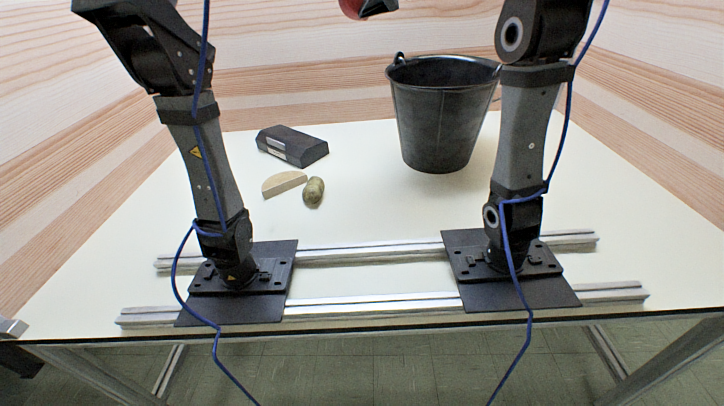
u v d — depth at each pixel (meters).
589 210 0.675
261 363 1.148
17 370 1.129
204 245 0.497
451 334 1.178
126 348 1.237
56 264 0.659
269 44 0.990
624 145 0.821
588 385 0.998
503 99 0.399
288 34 0.971
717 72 0.585
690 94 0.639
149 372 1.152
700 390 0.955
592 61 0.915
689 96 0.641
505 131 0.410
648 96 0.738
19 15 0.613
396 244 0.604
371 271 0.590
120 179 0.849
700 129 0.624
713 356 1.030
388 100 1.117
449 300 0.499
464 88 0.638
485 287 0.500
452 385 1.035
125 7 0.306
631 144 0.798
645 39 0.734
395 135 1.049
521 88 0.364
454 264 0.531
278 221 0.733
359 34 0.973
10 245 0.575
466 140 0.764
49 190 0.655
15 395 1.116
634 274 0.535
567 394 0.983
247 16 0.937
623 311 0.483
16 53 0.604
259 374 1.116
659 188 0.715
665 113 0.698
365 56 1.017
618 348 1.082
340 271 0.597
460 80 0.870
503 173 0.435
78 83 0.738
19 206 0.595
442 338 1.168
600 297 0.475
